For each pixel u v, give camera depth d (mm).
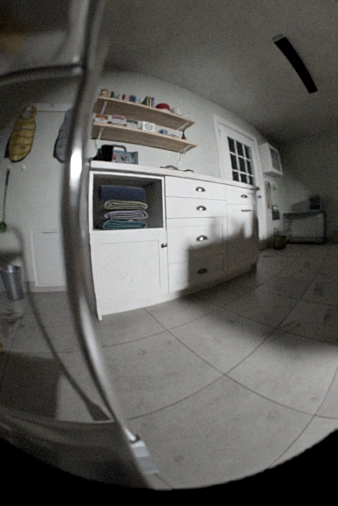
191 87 1948
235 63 1380
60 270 1182
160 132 1544
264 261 1913
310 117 2054
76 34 79
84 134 130
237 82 1727
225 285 1324
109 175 938
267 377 323
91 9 56
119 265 899
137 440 110
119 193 1050
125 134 1380
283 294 947
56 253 1178
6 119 928
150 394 337
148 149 1661
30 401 164
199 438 140
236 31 887
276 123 2590
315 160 2666
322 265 1278
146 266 979
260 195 2715
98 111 1364
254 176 2666
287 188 3394
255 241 1577
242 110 2389
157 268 1014
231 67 1463
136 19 823
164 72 1656
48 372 342
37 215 1131
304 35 556
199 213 1190
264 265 1742
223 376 393
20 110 989
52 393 247
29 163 1094
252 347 521
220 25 853
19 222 1047
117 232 902
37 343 492
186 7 677
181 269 1092
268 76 1457
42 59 94
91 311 127
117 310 939
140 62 1458
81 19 63
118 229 981
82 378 369
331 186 2386
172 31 1004
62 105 1203
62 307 908
